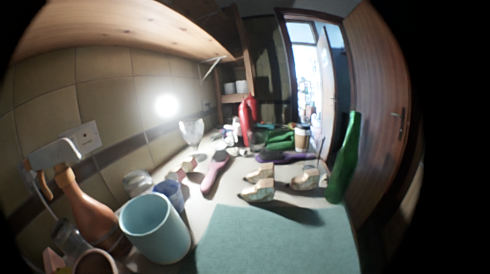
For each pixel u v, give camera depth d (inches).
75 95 6.82
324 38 27.36
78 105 7.41
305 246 4.47
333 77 33.15
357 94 22.93
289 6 21.68
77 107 7.32
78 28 2.83
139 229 6.55
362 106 21.15
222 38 39.49
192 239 7.14
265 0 24.73
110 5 2.86
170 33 10.85
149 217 7.49
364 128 21.64
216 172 13.99
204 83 30.18
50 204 4.05
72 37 3.19
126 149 13.41
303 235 5.25
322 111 65.01
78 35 3.58
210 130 33.75
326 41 26.62
